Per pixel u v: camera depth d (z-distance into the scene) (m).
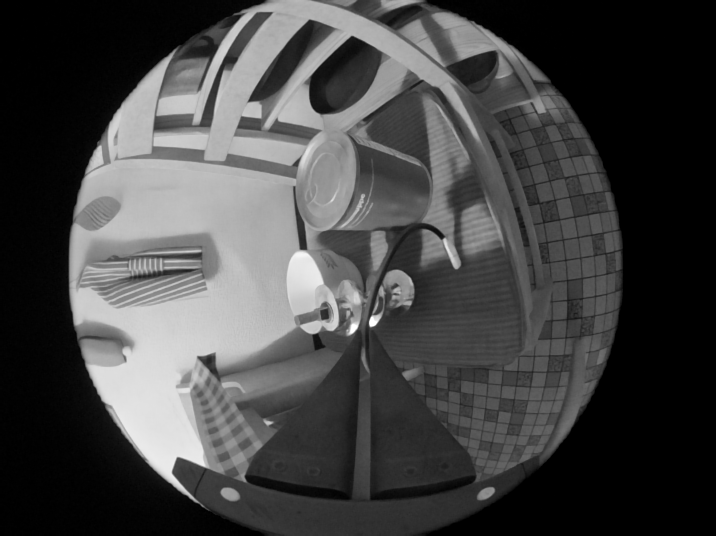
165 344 0.862
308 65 0.316
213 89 0.421
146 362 0.781
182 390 0.803
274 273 1.247
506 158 0.384
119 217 0.753
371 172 0.196
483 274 0.224
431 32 0.290
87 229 0.579
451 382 0.743
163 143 0.762
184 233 0.977
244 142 1.000
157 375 0.804
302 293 0.400
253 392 0.520
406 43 0.183
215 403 0.358
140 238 0.833
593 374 0.300
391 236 0.316
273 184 1.287
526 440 0.468
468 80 0.461
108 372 0.601
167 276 0.846
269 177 0.481
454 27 0.240
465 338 0.244
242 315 1.118
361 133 0.343
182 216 0.973
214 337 1.018
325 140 0.217
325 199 0.225
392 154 0.223
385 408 0.086
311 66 0.318
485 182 0.227
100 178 0.630
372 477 0.056
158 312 0.864
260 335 1.161
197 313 0.983
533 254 0.371
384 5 0.161
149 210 0.864
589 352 0.345
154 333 0.836
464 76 0.465
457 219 0.241
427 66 0.219
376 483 0.051
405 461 0.057
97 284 0.623
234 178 1.149
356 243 0.372
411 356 0.311
